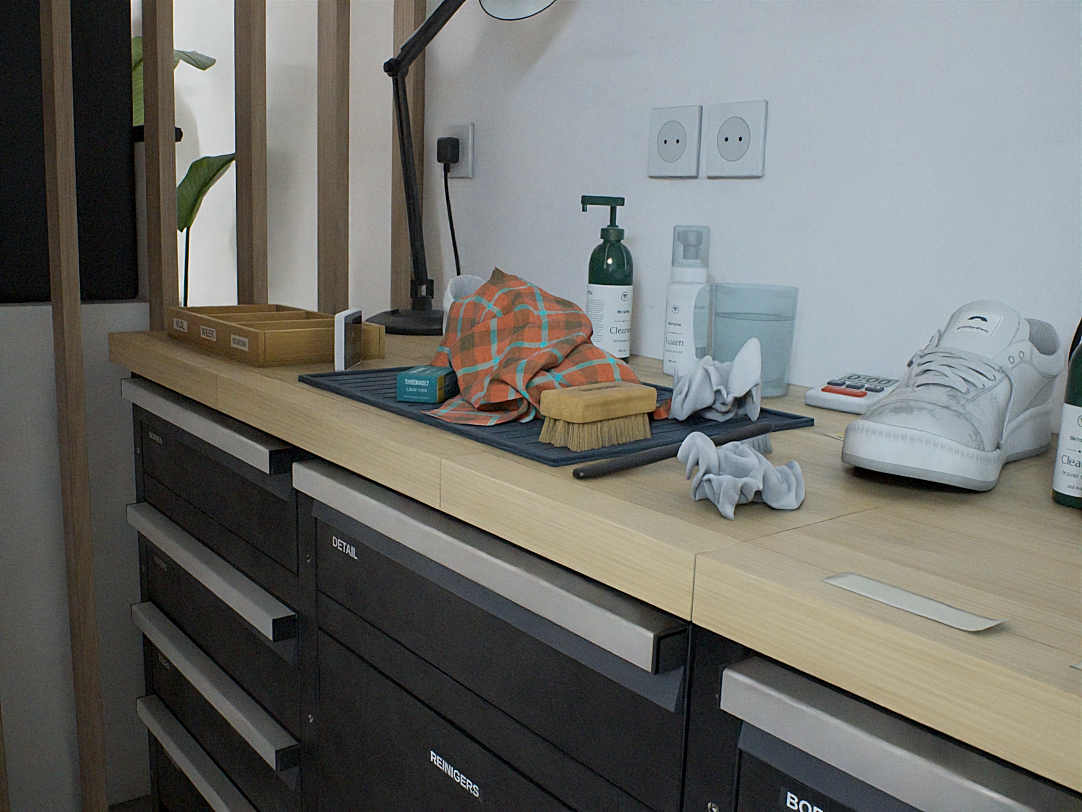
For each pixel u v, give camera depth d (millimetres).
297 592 1040
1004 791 434
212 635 1248
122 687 1715
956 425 686
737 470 664
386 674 913
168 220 1475
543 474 720
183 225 2254
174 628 1349
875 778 479
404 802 900
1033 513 661
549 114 1455
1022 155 933
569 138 1426
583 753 694
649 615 619
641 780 650
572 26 1401
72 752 1680
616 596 649
